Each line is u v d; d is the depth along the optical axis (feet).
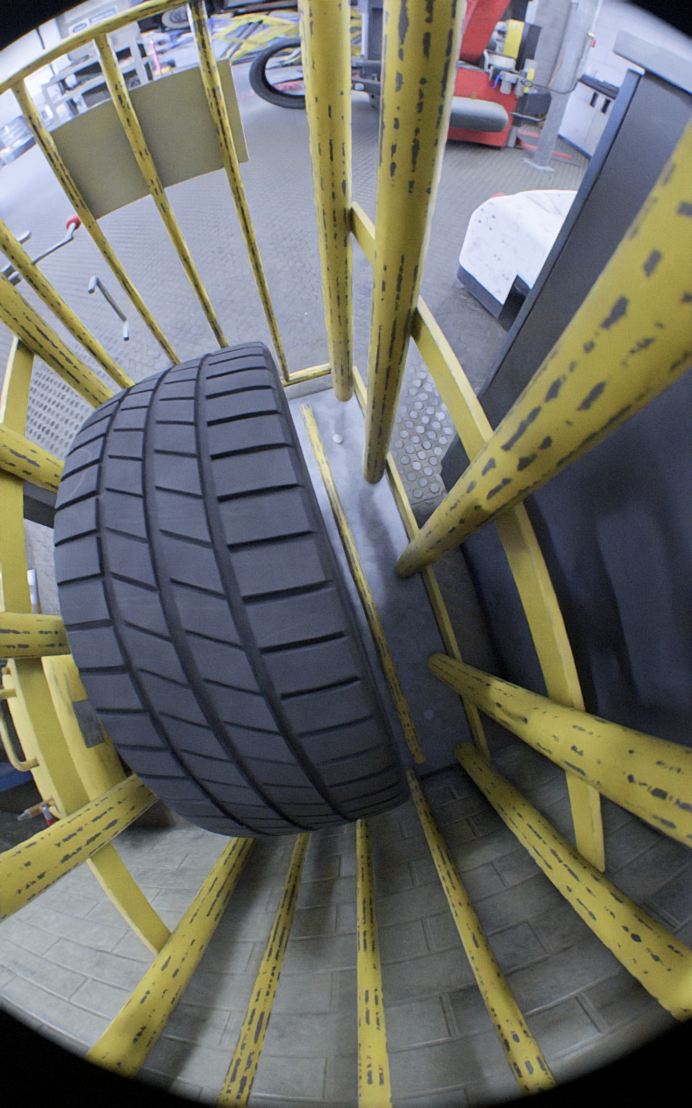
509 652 2.255
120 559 0.730
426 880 1.271
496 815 1.651
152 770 0.731
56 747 0.957
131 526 0.748
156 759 0.722
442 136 0.528
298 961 0.810
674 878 0.565
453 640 2.317
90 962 0.542
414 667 2.628
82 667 0.719
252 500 0.762
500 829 1.501
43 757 0.867
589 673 1.349
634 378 0.355
